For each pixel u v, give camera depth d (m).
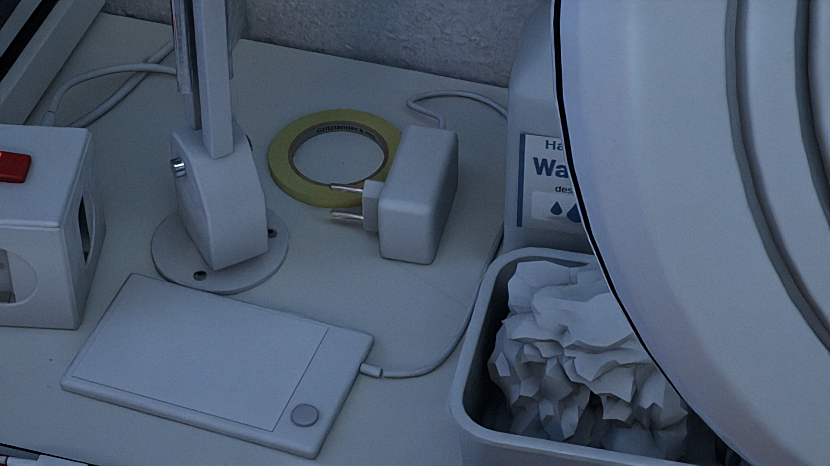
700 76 0.362
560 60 0.382
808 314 0.381
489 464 0.930
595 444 0.943
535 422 0.944
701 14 0.359
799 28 0.364
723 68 0.362
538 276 0.949
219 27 0.961
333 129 1.149
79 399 1.007
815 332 0.382
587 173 0.373
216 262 1.045
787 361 0.380
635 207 0.369
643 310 0.379
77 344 1.034
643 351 0.913
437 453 0.981
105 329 1.030
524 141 0.976
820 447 0.388
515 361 0.941
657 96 0.362
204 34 0.959
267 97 1.173
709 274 0.373
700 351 0.378
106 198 1.112
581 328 0.917
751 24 0.358
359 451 0.982
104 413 1.000
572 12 0.365
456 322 1.044
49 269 1.009
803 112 0.369
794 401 0.384
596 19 0.361
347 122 1.147
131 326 1.031
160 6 1.232
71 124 1.147
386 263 1.075
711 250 0.371
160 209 1.106
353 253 1.080
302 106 1.167
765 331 0.378
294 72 1.189
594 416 0.948
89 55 1.202
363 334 1.027
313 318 1.046
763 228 0.374
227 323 1.033
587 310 0.915
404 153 1.074
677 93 0.362
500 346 0.956
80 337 1.037
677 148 0.365
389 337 1.036
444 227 1.086
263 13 1.211
